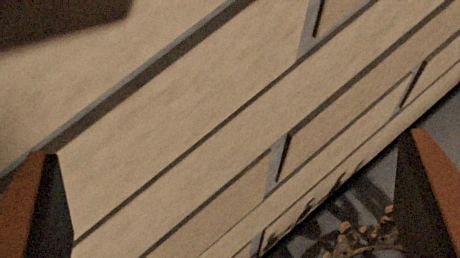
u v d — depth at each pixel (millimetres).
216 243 436
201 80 238
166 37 200
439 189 132
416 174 136
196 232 381
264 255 591
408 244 144
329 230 590
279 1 235
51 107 185
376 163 610
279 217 521
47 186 133
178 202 323
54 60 171
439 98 625
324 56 316
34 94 175
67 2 158
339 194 601
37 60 166
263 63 266
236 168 348
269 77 282
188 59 220
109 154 230
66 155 210
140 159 251
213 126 278
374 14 322
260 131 331
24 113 178
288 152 395
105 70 190
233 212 404
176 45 218
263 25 241
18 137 184
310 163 456
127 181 257
